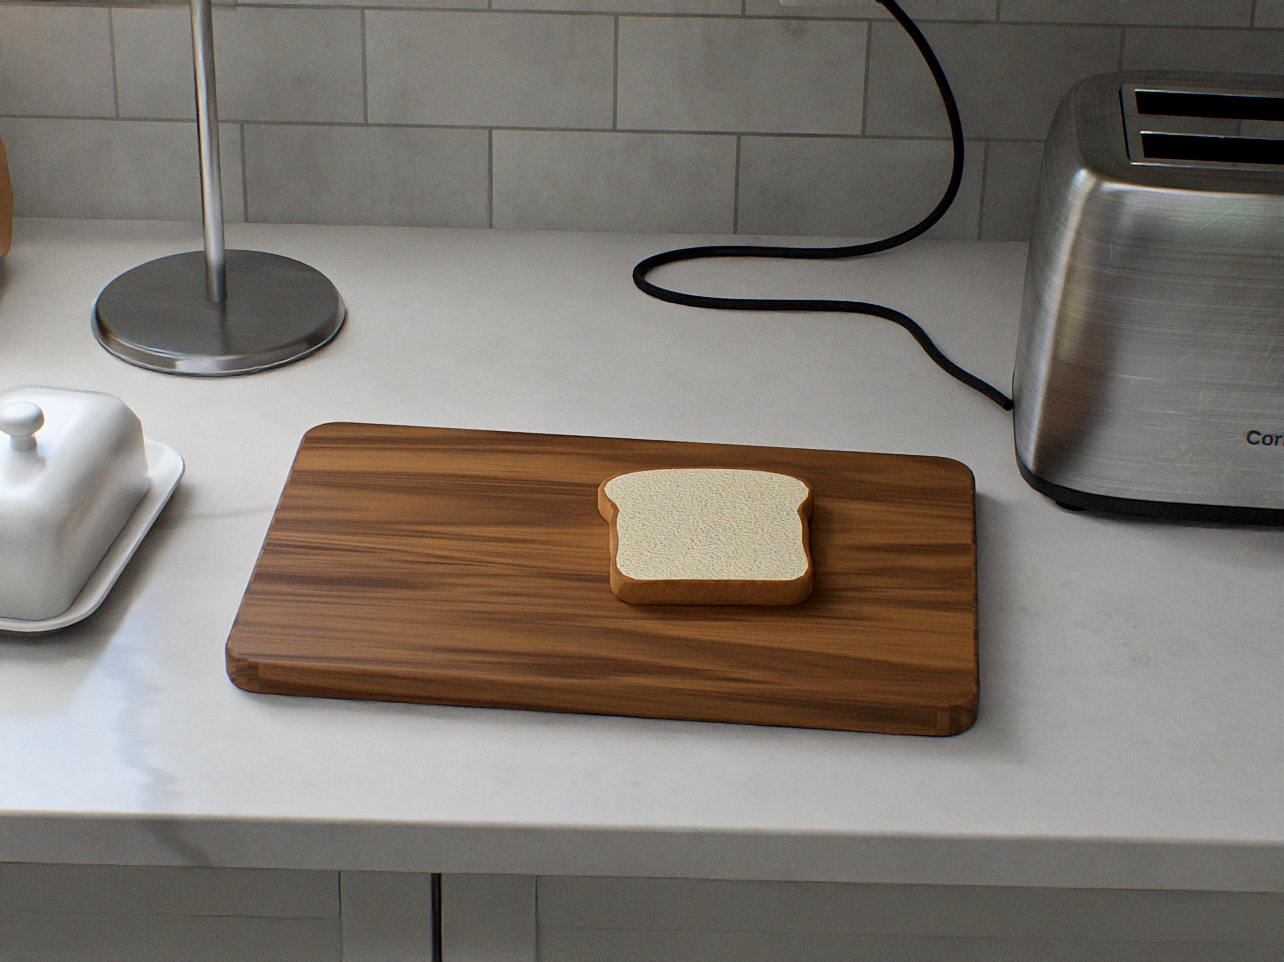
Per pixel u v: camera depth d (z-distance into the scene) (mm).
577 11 1821
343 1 1820
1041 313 1575
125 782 1383
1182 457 1573
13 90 1852
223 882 1412
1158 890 1377
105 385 1708
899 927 1420
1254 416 1558
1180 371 1549
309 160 1872
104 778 1385
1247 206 1508
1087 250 1534
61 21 1829
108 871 1409
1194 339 1540
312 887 1412
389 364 1736
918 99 1847
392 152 1869
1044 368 1580
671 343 1766
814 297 1821
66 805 1367
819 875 1374
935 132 1858
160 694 1445
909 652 1456
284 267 1813
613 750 1413
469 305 1803
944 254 1875
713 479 1569
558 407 1697
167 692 1446
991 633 1505
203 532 1573
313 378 1720
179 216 1893
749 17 1822
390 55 1837
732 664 1444
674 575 1488
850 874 1373
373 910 1419
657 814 1370
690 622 1475
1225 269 1520
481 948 1429
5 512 1472
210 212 1740
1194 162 1535
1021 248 1885
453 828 1363
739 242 1884
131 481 1568
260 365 1722
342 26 1828
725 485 1564
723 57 1835
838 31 1825
